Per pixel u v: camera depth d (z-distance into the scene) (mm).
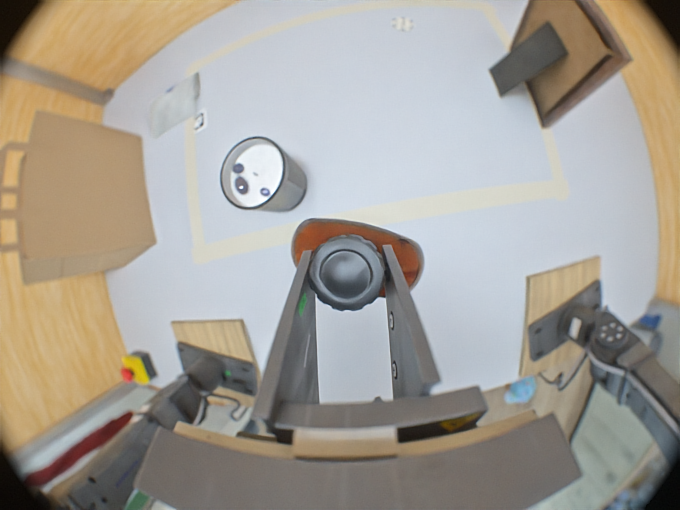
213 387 294
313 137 289
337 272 85
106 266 317
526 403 1118
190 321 348
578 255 247
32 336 157
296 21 266
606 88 181
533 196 253
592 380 1002
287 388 53
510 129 246
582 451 789
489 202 265
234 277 329
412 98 263
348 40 262
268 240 314
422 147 271
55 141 140
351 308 88
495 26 216
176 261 345
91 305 341
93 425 546
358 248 84
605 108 193
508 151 251
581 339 191
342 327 313
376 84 267
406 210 283
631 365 87
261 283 323
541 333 249
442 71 250
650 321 576
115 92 342
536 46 140
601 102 193
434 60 249
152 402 180
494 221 267
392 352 89
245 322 336
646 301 211
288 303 74
